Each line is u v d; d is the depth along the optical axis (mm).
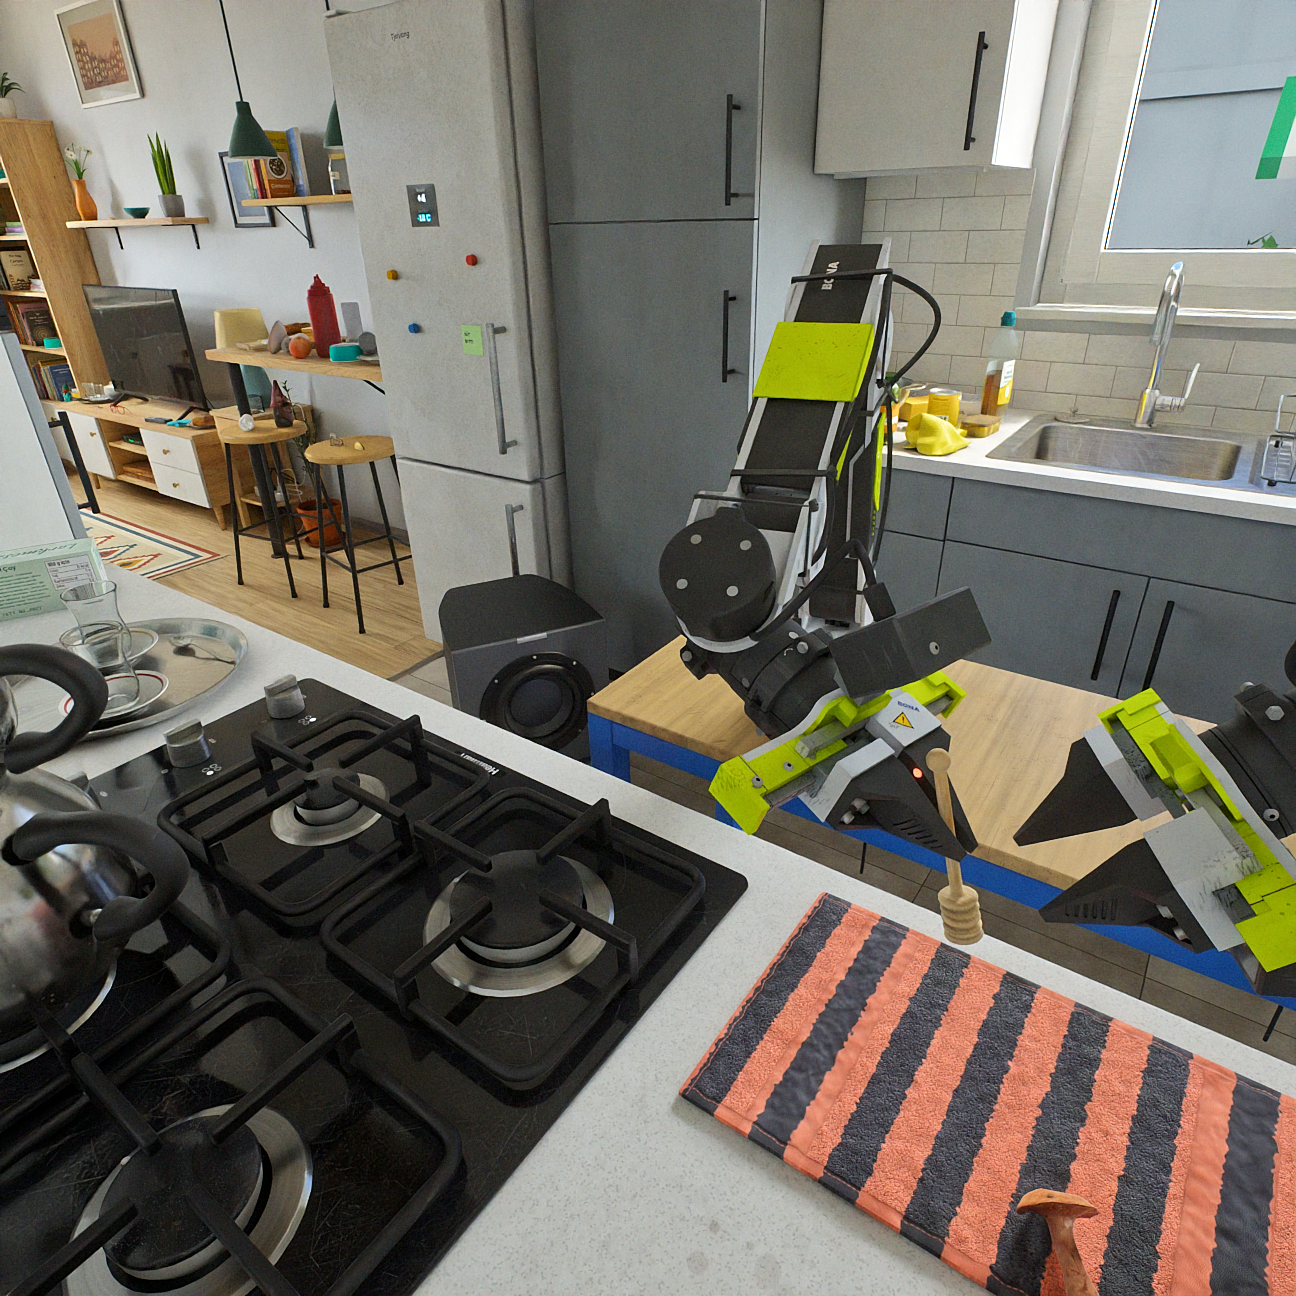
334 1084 501
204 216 3931
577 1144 471
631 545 2356
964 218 2071
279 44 3215
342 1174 453
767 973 568
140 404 4635
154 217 4180
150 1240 403
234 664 989
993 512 1729
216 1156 437
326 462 2884
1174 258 1912
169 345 4137
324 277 3595
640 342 2074
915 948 584
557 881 614
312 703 900
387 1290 403
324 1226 430
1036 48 1760
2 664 439
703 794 2193
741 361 1932
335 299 3609
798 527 474
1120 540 1608
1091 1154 455
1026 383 2135
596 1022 535
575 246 2076
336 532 3966
